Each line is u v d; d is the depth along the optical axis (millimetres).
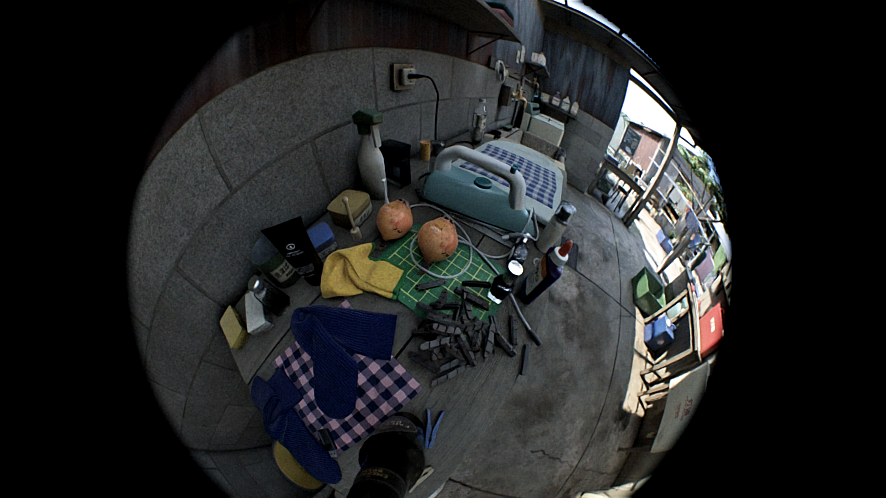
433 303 305
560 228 323
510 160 585
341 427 199
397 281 330
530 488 455
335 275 307
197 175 109
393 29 201
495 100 871
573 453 545
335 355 245
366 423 207
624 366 827
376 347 269
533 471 540
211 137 98
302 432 177
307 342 248
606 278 1304
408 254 372
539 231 430
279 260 272
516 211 365
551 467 525
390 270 339
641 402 564
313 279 309
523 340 286
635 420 484
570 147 1808
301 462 141
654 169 2340
